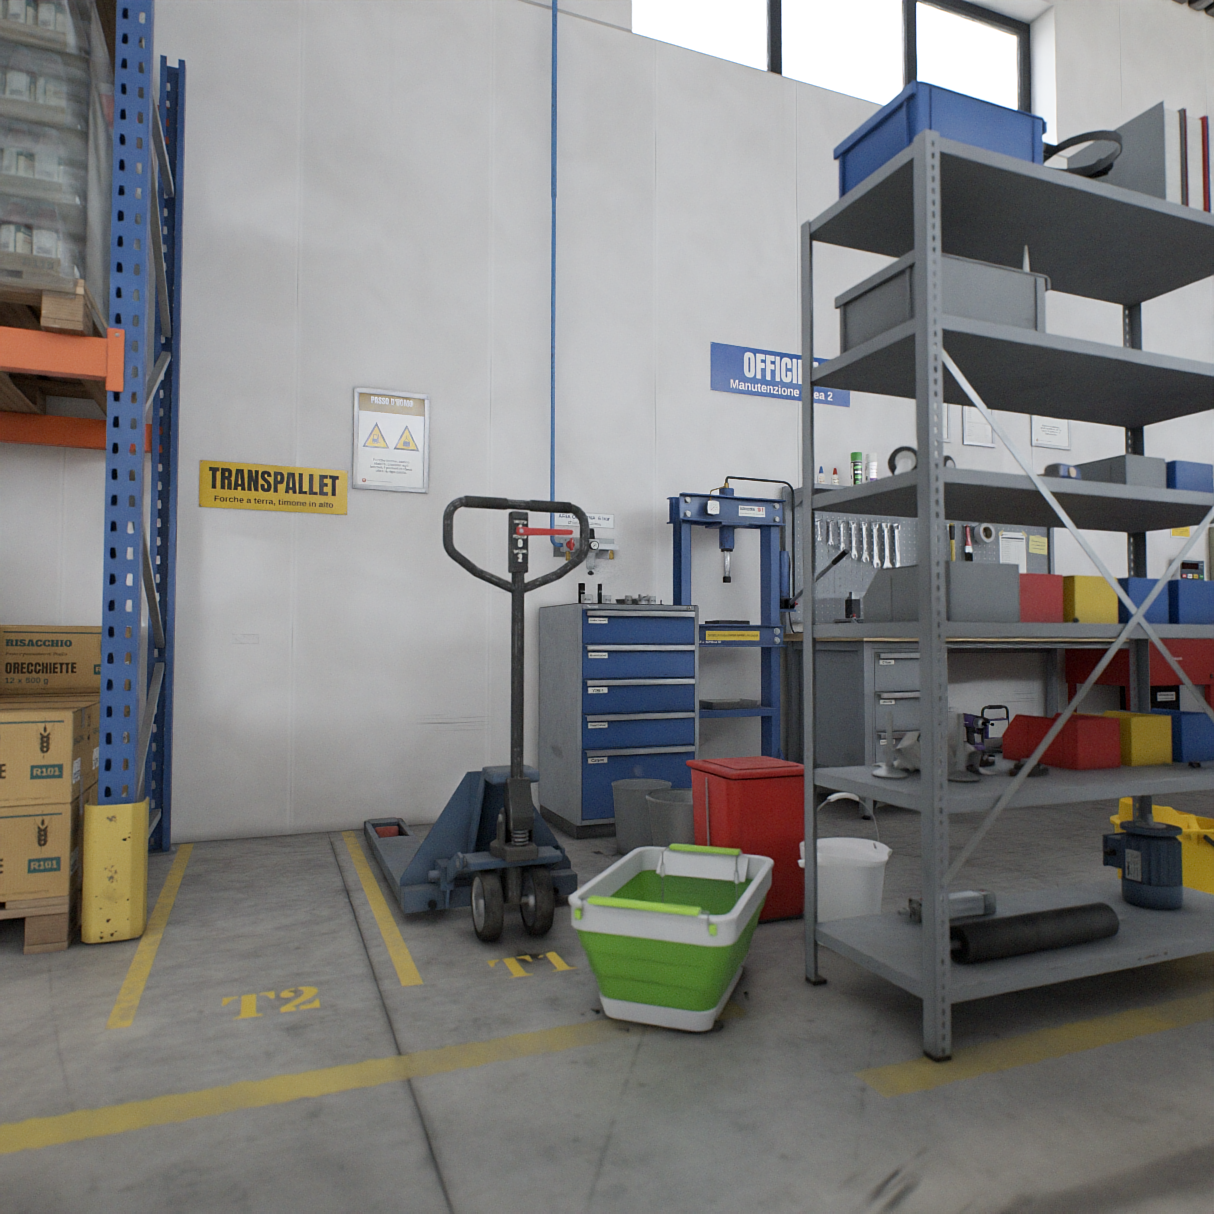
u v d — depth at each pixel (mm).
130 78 2506
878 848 2480
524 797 2382
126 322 2481
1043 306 2002
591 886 1992
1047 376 2110
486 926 2332
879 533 4919
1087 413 2452
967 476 1800
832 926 2112
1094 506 2097
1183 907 2267
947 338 1846
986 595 1967
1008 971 1826
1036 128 2013
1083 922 1970
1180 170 2220
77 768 2425
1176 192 2207
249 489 3706
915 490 1879
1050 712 5334
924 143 1786
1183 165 2213
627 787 3534
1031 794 1837
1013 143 1984
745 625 4226
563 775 3790
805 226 2180
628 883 2245
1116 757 2179
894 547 4956
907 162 1845
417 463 3976
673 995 1830
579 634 3656
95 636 3165
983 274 1936
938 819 1736
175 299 3466
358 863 3239
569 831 3723
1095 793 1908
